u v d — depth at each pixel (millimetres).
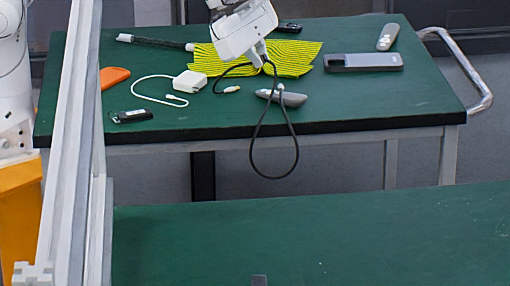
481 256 1724
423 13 3354
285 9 4693
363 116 2255
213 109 2333
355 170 3314
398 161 3305
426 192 1939
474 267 1696
